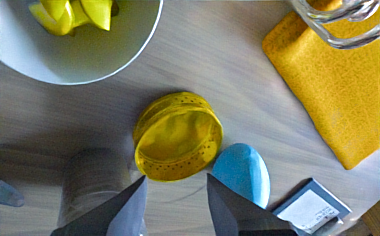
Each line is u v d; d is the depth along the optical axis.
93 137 0.254
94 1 0.165
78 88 0.223
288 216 0.449
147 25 0.182
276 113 0.308
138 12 0.185
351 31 0.250
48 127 0.235
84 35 0.192
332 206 0.477
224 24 0.228
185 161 0.298
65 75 0.185
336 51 0.260
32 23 0.179
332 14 0.136
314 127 0.343
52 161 0.256
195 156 0.297
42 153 0.248
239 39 0.240
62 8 0.154
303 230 0.498
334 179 0.434
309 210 0.459
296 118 0.323
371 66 0.284
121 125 0.256
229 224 0.159
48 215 0.295
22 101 0.215
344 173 0.432
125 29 0.190
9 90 0.208
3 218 0.279
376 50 0.273
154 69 0.233
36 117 0.226
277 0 0.230
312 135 0.351
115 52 0.192
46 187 0.272
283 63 0.246
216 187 0.190
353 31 0.251
